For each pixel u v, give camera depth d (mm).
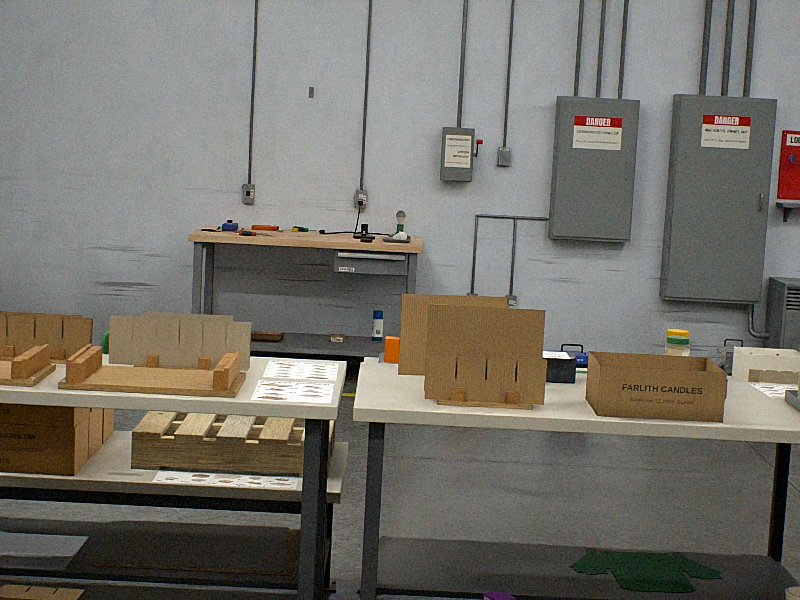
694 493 6838
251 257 9778
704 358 4023
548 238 9762
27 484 4511
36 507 6032
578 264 9782
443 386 3847
